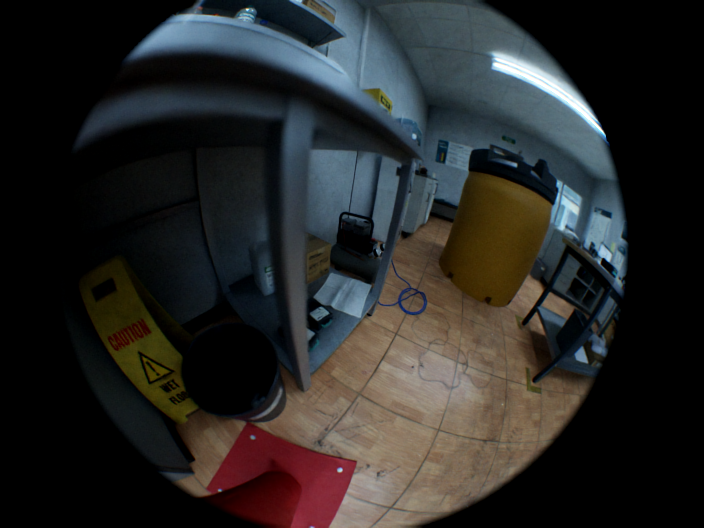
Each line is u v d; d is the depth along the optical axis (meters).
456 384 0.527
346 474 0.213
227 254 0.717
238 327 0.432
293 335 0.296
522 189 0.670
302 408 0.456
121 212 0.240
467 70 1.004
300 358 0.357
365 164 1.457
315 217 1.176
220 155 0.516
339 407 0.477
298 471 0.209
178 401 0.241
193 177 0.461
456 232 1.298
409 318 0.937
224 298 0.742
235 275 0.791
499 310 0.969
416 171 1.840
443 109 2.556
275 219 0.196
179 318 0.544
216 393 0.333
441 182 3.309
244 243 0.782
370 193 1.755
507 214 0.798
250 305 0.681
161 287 0.450
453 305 1.045
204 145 0.383
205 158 0.439
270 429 0.349
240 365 0.498
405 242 1.989
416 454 0.266
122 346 0.139
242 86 0.085
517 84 0.602
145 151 0.188
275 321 0.633
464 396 0.458
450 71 1.219
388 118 0.225
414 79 1.659
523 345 0.614
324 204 1.204
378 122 0.215
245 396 0.440
